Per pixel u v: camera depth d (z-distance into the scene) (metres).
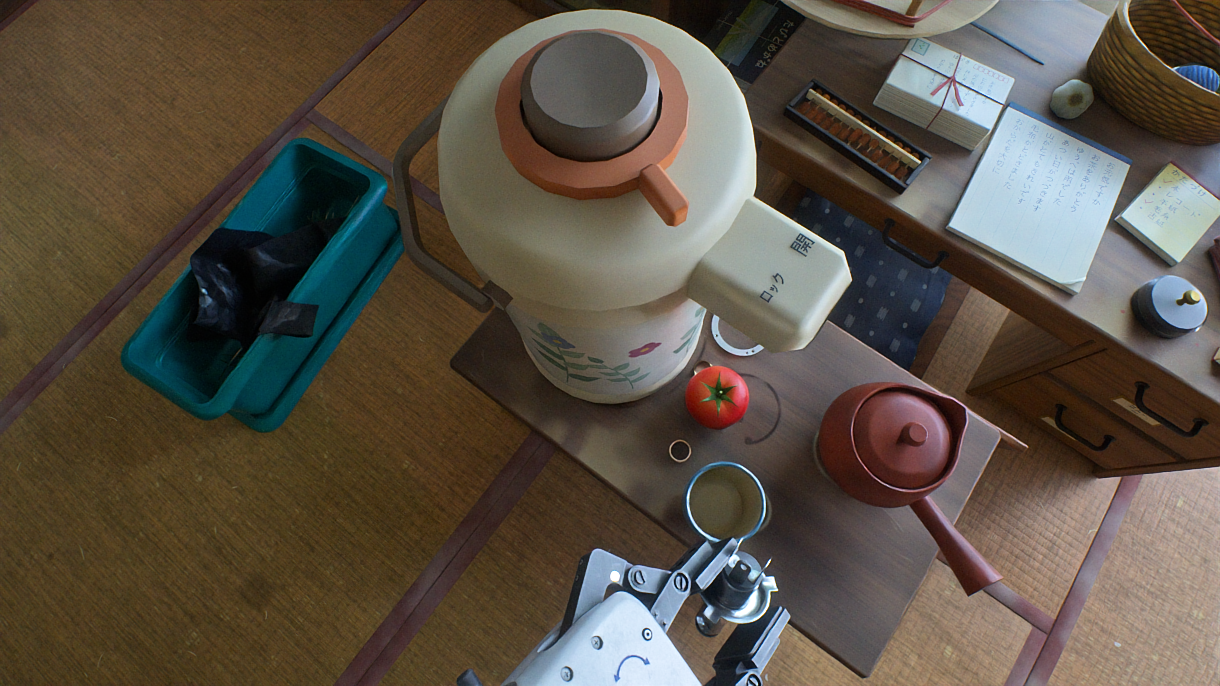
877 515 0.514
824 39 0.809
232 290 0.960
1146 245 0.705
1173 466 0.810
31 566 0.951
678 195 0.255
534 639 0.907
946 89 0.726
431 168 1.166
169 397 0.866
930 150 0.752
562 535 0.953
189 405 0.858
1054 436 0.959
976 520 0.945
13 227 1.148
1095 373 0.764
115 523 0.970
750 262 0.288
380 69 1.244
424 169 1.166
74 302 1.095
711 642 0.900
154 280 1.105
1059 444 0.979
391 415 1.017
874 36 0.713
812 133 0.757
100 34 1.297
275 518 0.969
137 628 0.921
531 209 0.275
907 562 0.502
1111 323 0.677
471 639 0.908
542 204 0.275
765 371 0.555
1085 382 0.791
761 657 0.273
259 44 1.275
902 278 1.033
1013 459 0.973
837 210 1.072
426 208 1.139
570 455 0.538
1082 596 0.906
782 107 0.776
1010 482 0.962
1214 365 0.659
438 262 0.324
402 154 0.351
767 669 0.887
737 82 1.049
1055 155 0.736
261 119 1.212
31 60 1.280
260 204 0.989
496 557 0.944
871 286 1.027
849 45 0.805
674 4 0.988
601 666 0.225
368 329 1.066
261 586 0.937
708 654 0.895
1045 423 0.931
